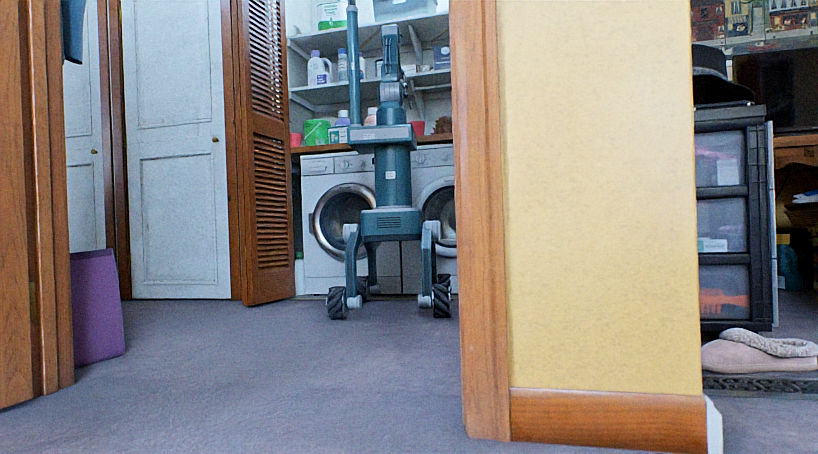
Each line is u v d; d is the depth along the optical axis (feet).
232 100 8.938
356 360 4.263
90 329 4.437
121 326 4.751
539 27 2.474
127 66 9.625
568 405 2.425
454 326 5.701
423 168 8.639
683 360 2.322
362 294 7.917
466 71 2.531
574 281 2.447
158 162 9.483
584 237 2.431
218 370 4.086
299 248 10.805
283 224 8.726
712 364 3.515
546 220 2.478
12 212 3.257
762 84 8.223
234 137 8.938
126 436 2.731
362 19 11.427
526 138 2.498
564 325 2.462
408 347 4.696
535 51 2.481
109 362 4.503
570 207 2.447
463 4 2.531
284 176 8.805
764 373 3.486
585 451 2.349
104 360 4.569
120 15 9.619
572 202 2.444
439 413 2.919
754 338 3.502
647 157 2.351
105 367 4.320
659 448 2.309
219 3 9.058
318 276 9.200
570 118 2.441
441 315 6.191
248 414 3.014
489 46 2.482
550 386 2.484
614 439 2.361
